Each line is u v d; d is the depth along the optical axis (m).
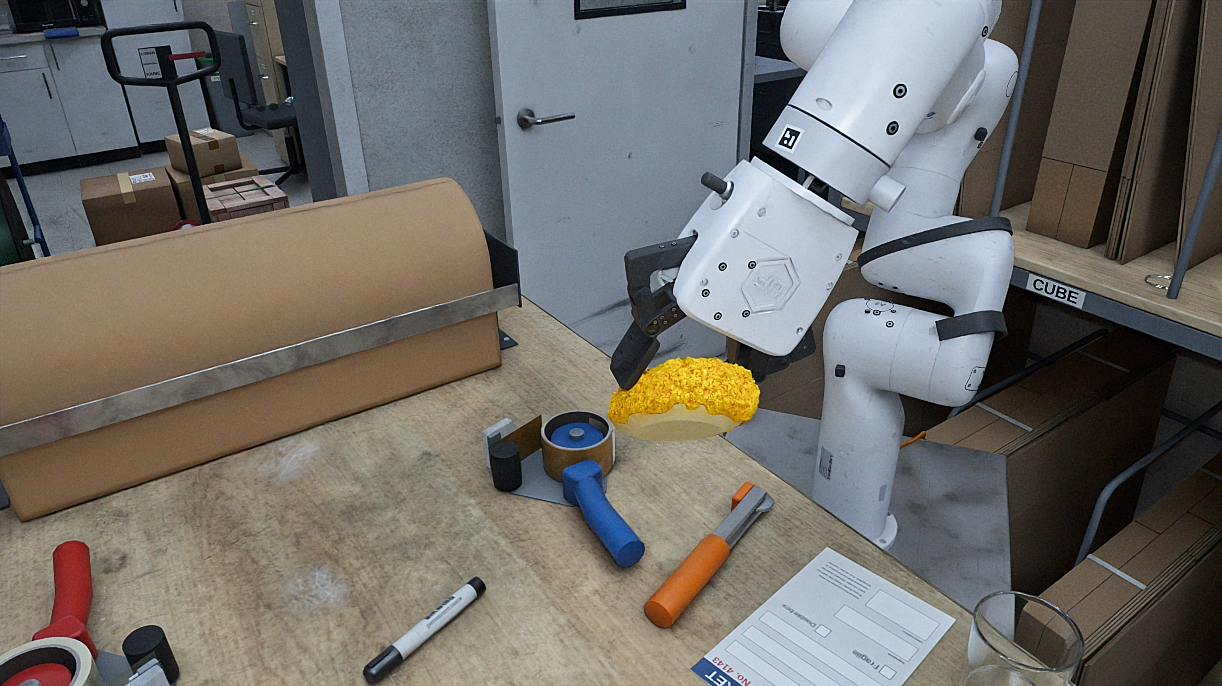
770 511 0.884
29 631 0.749
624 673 0.699
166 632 0.747
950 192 0.867
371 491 0.929
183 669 0.709
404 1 2.068
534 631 0.743
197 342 0.922
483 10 2.195
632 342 0.521
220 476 0.959
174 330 0.906
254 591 0.792
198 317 0.918
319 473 0.961
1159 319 1.101
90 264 0.894
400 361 1.079
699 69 2.450
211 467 0.975
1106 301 1.156
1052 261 1.231
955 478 1.112
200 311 0.918
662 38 2.325
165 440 0.940
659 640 0.731
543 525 0.872
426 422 1.053
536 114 2.175
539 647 0.726
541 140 2.215
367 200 1.060
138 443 0.924
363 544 0.850
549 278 2.411
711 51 2.451
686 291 0.491
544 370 1.167
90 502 0.919
